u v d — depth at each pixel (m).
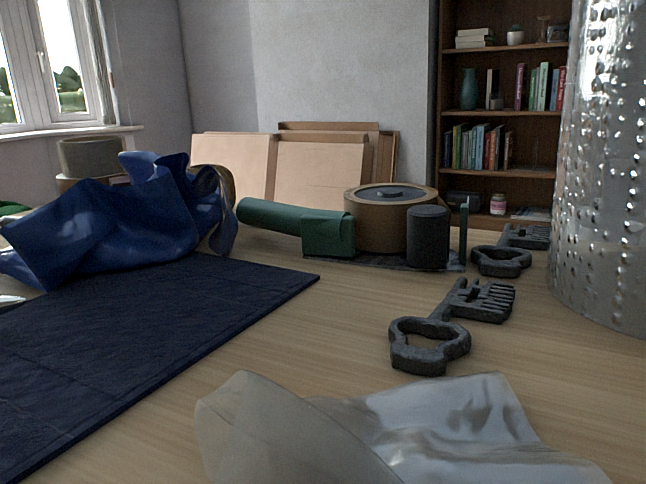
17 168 3.263
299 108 3.084
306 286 0.425
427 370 0.294
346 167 2.885
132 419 0.271
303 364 0.315
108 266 0.457
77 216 0.441
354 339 0.341
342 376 0.300
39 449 0.246
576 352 0.315
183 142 3.970
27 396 0.288
